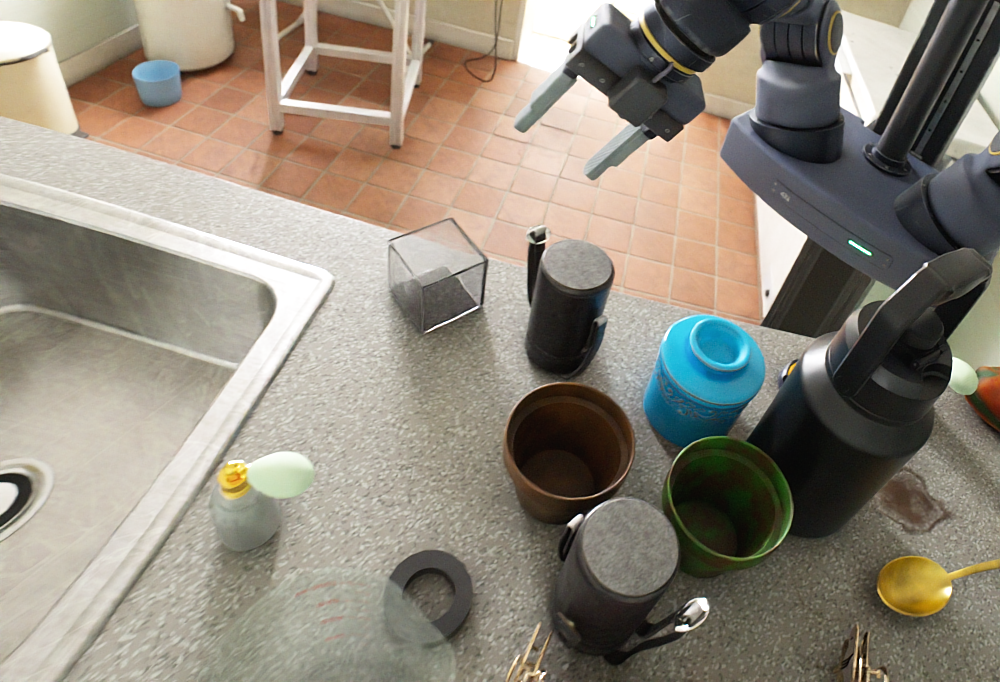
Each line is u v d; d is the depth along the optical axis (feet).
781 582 1.725
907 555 1.872
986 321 5.284
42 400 2.068
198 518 1.477
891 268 2.949
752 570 1.738
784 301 4.622
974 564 1.889
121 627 1.280
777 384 2.344
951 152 5.107
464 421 1.916
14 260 2.206
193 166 6.366
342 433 1.770
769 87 3.277
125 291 2.233
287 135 7.176
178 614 1.318
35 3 6.209
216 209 2.320
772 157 3.228
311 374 1.895
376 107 8.078
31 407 2.042
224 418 1.692
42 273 2.230
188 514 1.478
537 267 2.158
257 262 2.170
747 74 9.711
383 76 8.700
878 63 5.969
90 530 1.811
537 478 1.812
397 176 7.118
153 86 6.754
